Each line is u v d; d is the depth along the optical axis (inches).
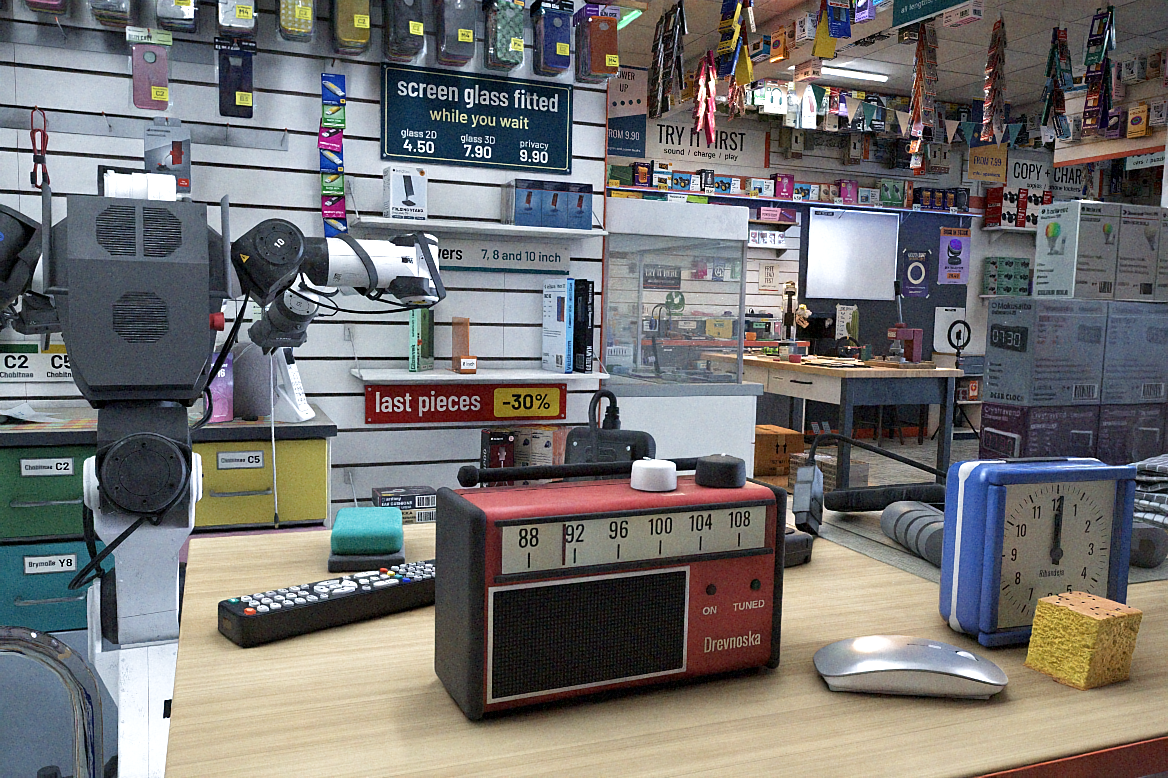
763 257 314.49
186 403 65.65
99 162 90.87
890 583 31.13
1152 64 209.01
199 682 21.75
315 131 97.98
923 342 343.30
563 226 101.99
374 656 23.61
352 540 30.91
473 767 18.08
